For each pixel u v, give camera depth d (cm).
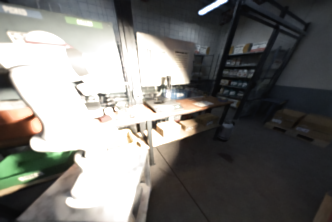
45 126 30.1
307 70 220.4
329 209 84.0
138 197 79.8
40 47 27.3
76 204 42.1
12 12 58.7
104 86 82.0
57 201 43.5
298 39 201.8
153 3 232.8
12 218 80.9
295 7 212.9
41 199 44.1
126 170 57.4
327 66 199.9
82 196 41.7
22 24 62.0
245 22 285.8
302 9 206.8
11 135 58.1
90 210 41.0
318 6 192.0
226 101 140.2
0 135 56.0
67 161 80.3
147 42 94.5
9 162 82.3
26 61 26.2
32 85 23.9
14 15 59.4
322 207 85.1
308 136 177.4
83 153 40.6
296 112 209.9
